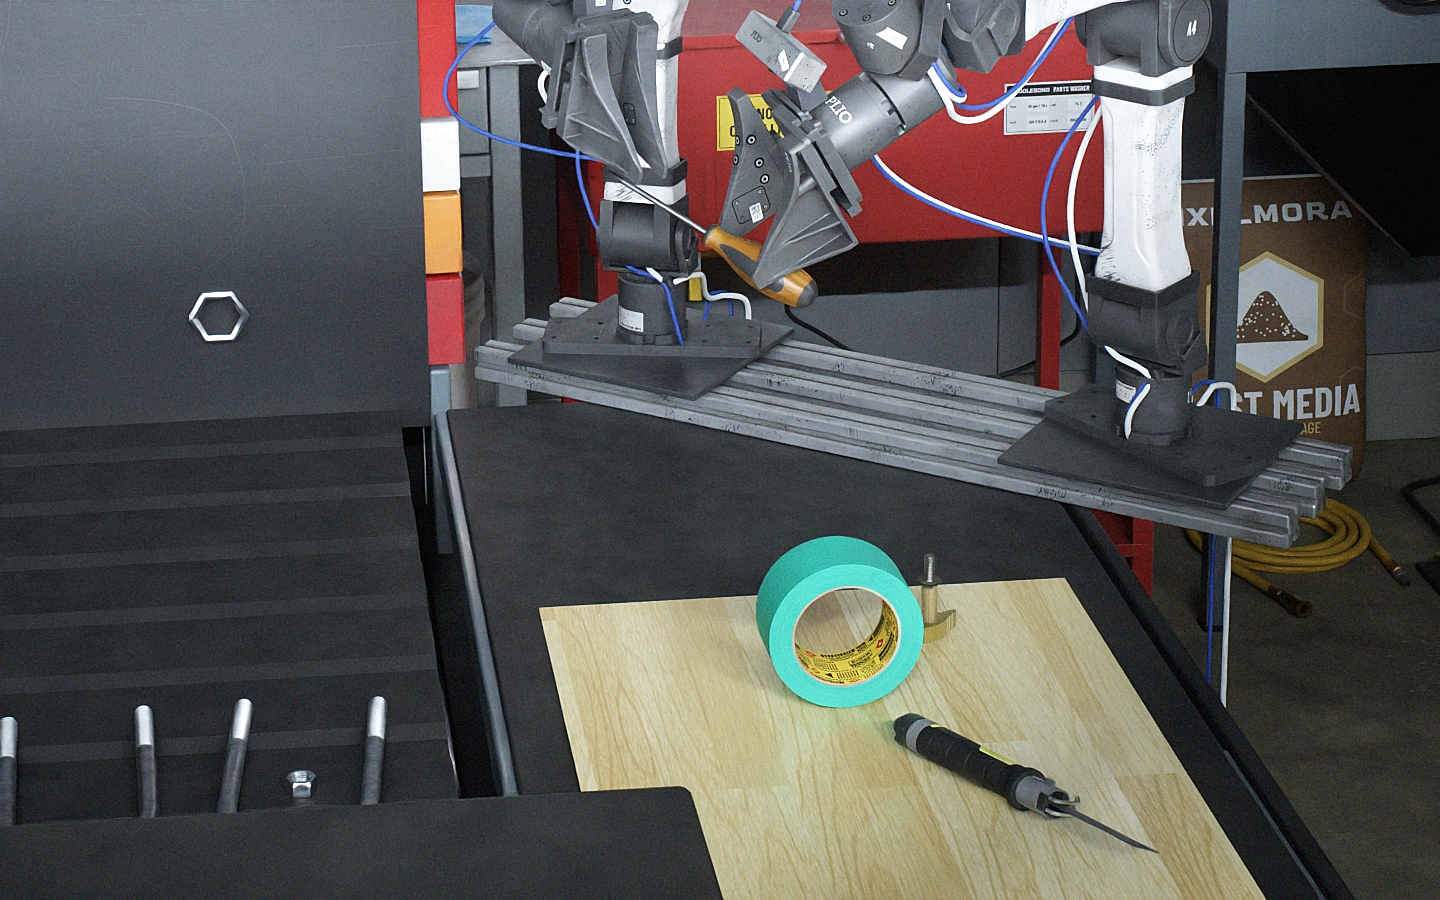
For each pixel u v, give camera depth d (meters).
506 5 2.468
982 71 2.267
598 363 2.807
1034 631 2.326
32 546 2.542
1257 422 2.623
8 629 2.407
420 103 2.762
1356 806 3.812
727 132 4.007
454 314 2.814
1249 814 2.059
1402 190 4.299
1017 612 2.359
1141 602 2.376
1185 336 2.528
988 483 2.596
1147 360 2.558
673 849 1.056
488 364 2.871
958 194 4.050
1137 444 2.560
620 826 1.073
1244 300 4.672
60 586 2.465
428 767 2.157
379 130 2.760
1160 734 2.164
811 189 2.224
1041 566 2.444
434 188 2.782
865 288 4.802
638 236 2.780
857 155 2.243
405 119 2.759
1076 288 4.619
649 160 2.393
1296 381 4.696
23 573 2.508
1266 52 4.081
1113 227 2.515
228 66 2.736
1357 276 4.687
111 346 2.795
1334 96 4.137
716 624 2.355
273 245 2.781
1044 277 4.624
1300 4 4.068
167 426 2.788
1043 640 2.311
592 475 2.649
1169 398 2.551
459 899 1.029
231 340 2.781
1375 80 4.118
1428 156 4.247
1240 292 4.669
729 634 2.338
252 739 2.211
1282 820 2.053
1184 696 2.224
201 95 2.741
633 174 2.369
